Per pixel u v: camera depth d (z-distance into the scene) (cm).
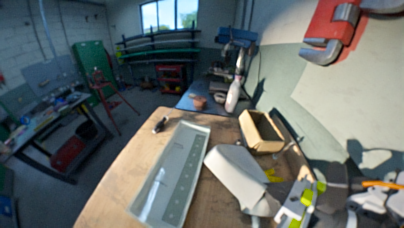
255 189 12.3
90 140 86.6
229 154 25.8
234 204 15.7
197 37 182.7
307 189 6.3
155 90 270.5
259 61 59.6
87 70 145.8
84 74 149.8
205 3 129.8
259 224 9.8
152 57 234.0
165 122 40.5
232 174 16.2
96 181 62.0
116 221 9.6
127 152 26.2
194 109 56.6
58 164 37.8
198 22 160.0
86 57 132.9
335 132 9.0
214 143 32.3
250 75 77.0
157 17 164.6
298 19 18.1
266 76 50.4
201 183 20.8
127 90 281.2
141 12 157.9
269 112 45.1
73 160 56.7
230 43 58.5
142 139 31.7
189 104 61.2
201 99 60.0
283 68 34.1
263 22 46.5
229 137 34.6
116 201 13.4
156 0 136.9
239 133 36.3
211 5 130.7
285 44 30.2
